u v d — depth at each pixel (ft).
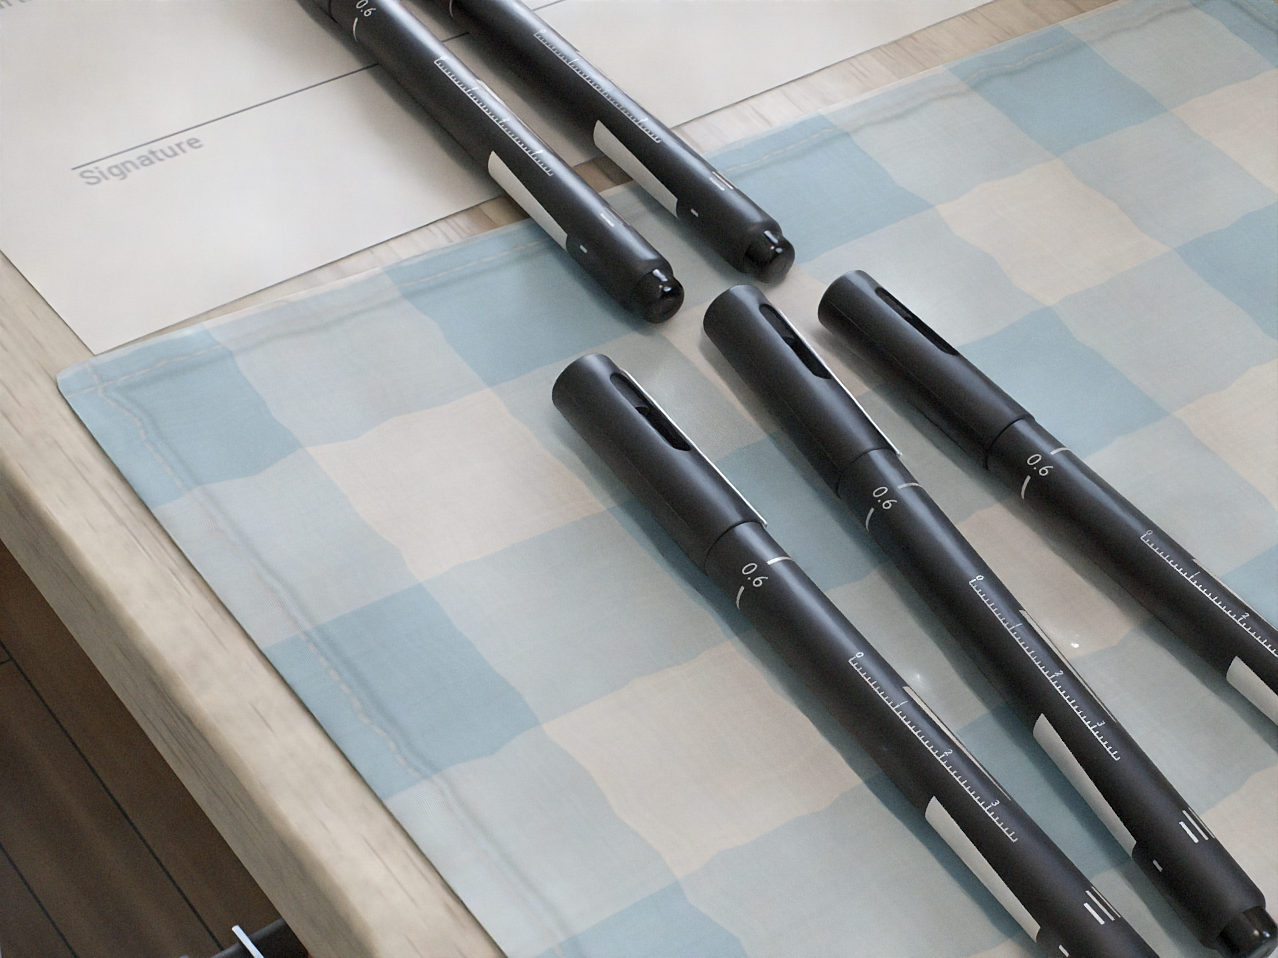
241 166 1.330
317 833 1.029
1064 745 1.088
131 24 1.405
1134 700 1.153
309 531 1.146
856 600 1.171
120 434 1.171
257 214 1.304
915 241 1.374
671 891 1.033
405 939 0.998
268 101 1.374
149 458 1.163
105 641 1.125
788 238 1.358
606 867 1.037
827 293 1.280
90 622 1.133
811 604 1.111
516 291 1.289
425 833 1.034
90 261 1.256
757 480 1.218
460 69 1.363
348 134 1.365
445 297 1.277
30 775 3.920
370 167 1.347
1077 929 1.009
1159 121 1.497
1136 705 1.151
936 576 1.146
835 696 1.090
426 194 1.338
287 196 1.318
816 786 1.086
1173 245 1.410
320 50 1.416
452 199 1.339
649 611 1.144
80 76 1.363
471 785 1.056
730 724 1.104
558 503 1.185
